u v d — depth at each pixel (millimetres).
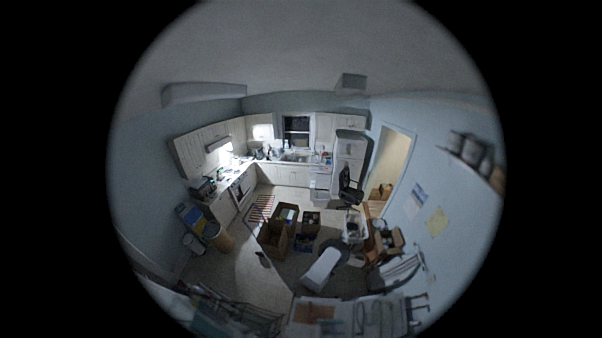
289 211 2387
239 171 2761
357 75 998
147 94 318
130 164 526
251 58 588
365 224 1648
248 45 403
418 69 430
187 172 1475
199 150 1710
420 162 1051
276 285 1384
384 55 444
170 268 861
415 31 137
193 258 1420
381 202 3033
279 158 3404
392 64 529
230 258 1681
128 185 484
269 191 3526
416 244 863
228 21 169
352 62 690
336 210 2896
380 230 1397
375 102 2312
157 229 897
